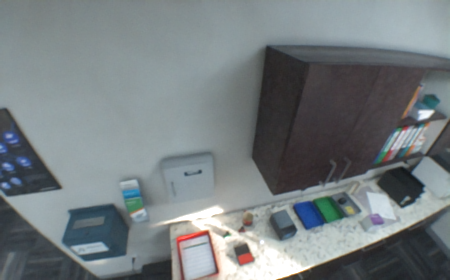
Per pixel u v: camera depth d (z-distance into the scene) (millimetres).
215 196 1416
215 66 826
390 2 787
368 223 1399
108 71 732
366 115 780
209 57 796
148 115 895
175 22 683
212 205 1480
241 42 786
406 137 1070
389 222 1480
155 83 810
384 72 654
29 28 561
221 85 888
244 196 1506
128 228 1408
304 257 1298
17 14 519
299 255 1311
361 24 839
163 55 747
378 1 777
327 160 914
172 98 871
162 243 1682
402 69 665
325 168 954
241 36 770
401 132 1019
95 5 584
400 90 735
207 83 866
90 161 972
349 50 809
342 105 710
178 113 926
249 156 1233
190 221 1530
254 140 1140
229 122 1031
